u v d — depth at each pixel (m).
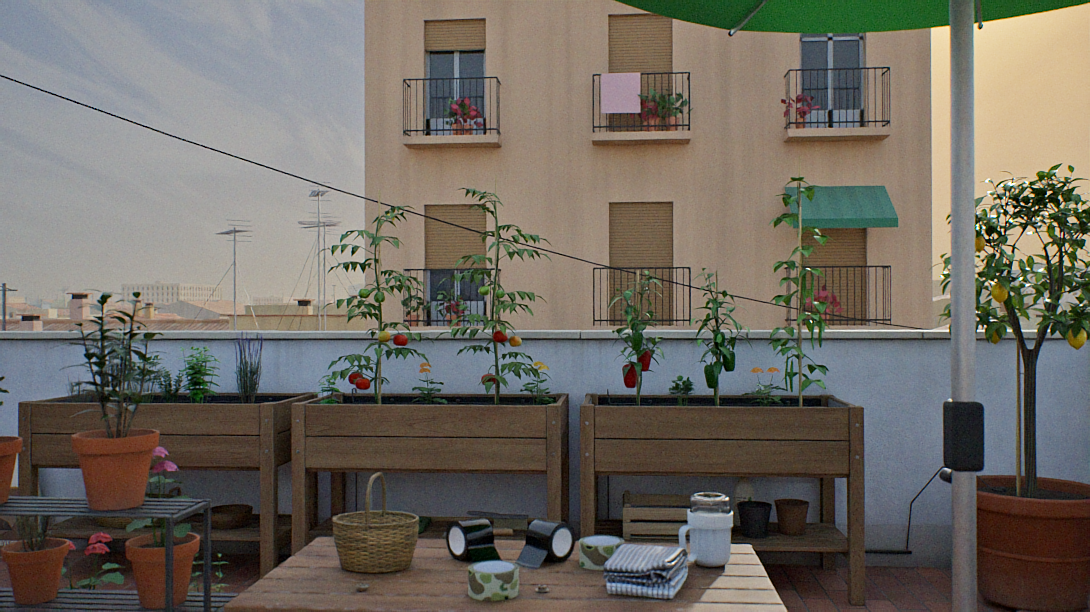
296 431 3.927
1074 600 3.534
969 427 1.948
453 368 4.487
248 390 4.336
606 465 3.820
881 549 4.308
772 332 3.992
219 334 4.561
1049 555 3.502
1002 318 3.909
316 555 2.238
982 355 4.276
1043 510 3.464
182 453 3.976
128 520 4.158
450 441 3.877
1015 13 2.782
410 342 4.506
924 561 4.291
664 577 1.892
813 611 3.660
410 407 3.892
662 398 4.341
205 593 2.011
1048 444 4.249
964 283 1.963
